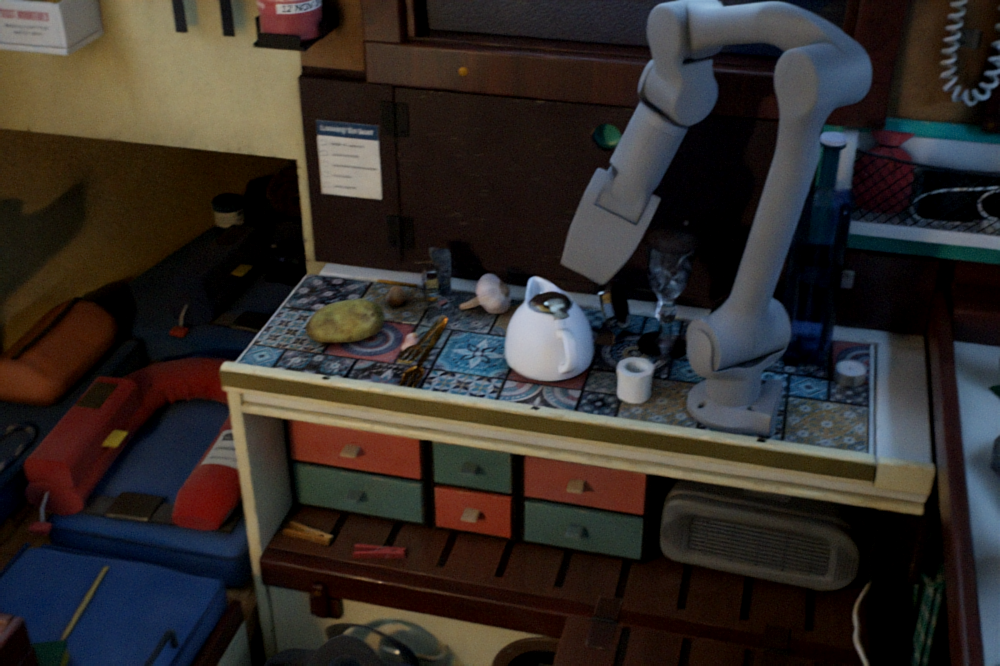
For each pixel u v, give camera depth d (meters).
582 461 1.518
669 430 1.457
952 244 1.593
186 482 1.883
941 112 1.518
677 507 1.658
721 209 1.638
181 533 1.865
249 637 1.834
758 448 1.434
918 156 1.543
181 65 1.747
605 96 1.590
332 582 1.713
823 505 1.641
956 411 1.394
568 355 1.512
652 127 1.434
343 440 1.736
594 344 1.648
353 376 1.583
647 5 1.576
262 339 1.659
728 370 1.440
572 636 1.602
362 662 1.616
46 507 1.892
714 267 1.683
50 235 2.464
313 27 1.596
